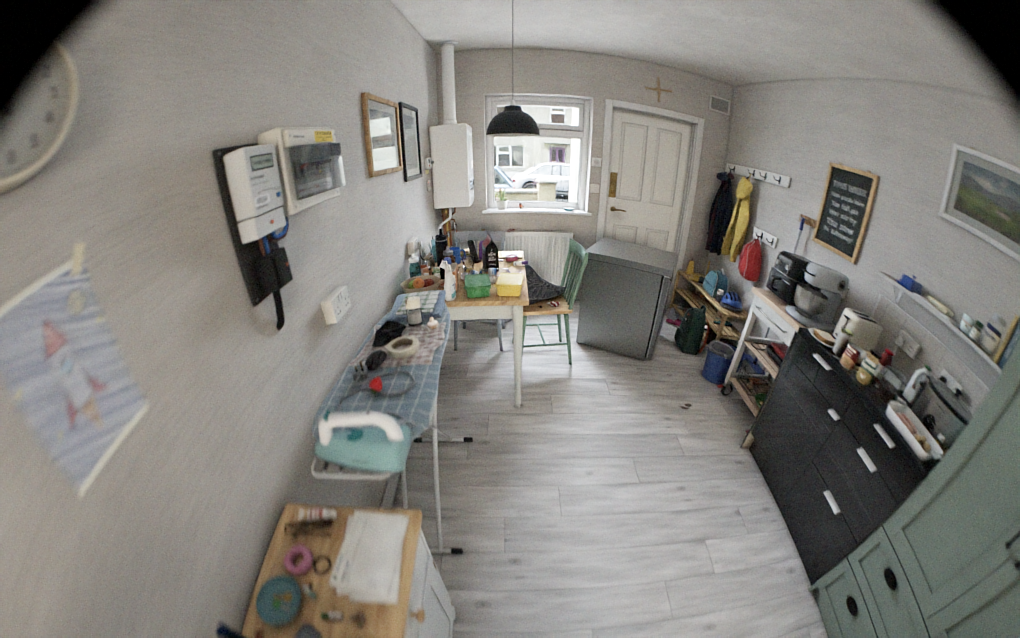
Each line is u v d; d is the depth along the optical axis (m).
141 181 0.272
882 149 0.801
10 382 0.128
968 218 0.469
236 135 0.455
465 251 2.330
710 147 2.315
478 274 1.893
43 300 0.162
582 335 2.840
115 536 0.316
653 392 2.456
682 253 3.137
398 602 0.676
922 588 0.646
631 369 2.659
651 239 3.149
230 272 0.586
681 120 2.186
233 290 0.609
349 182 1.078
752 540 1.582
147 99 0.190
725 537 1.611
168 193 0.344
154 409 0.421
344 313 1.139
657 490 1.843
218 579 0.560
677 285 3.367
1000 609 0.283
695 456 2.015
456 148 2.160
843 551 1.115
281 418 0.858
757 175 2.000
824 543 1.250
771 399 1.723
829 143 1.166
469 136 2.203
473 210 2.919
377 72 1.017
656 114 2.166
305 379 0.980
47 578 0.168
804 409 1.442
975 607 0.387
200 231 0.461
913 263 0.907
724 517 1.697
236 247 0.578
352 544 0.766
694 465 1.964
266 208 0.580
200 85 0.283
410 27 1.173
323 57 0.621
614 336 2.710
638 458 2.009
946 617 0.499
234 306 0.622
